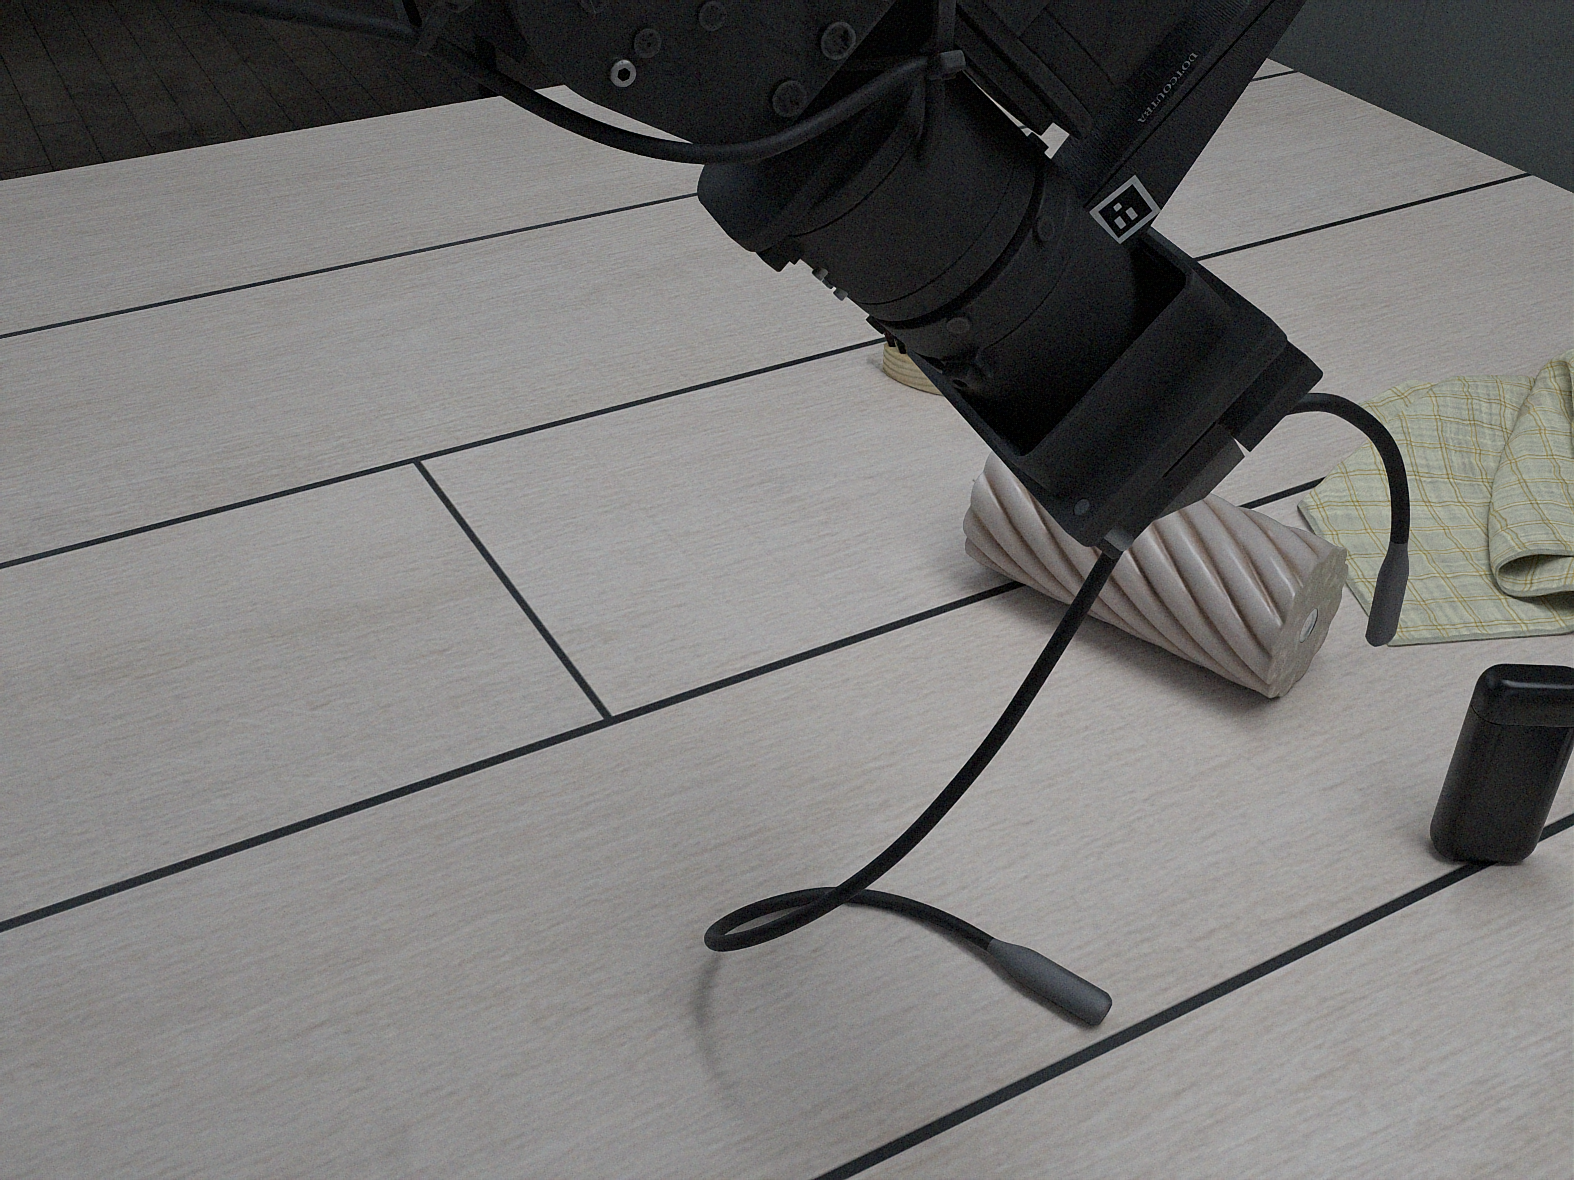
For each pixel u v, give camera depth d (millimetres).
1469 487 864
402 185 1148
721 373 950
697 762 692
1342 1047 583
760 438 895
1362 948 619
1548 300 1044
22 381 928
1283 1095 567
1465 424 888
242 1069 566
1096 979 605
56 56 3456
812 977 603
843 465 876
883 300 411
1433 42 1483
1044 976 593
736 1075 569
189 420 898
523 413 911
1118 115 421
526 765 689
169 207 1112
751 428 903
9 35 3550
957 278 403
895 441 896
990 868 648
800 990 598
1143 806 677
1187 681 740
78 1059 568
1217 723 718
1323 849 659
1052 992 590
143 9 3700
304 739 699
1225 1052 580
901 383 945
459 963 605
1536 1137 555
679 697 725
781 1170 540
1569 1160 548
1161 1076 572
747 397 930
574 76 338
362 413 908
